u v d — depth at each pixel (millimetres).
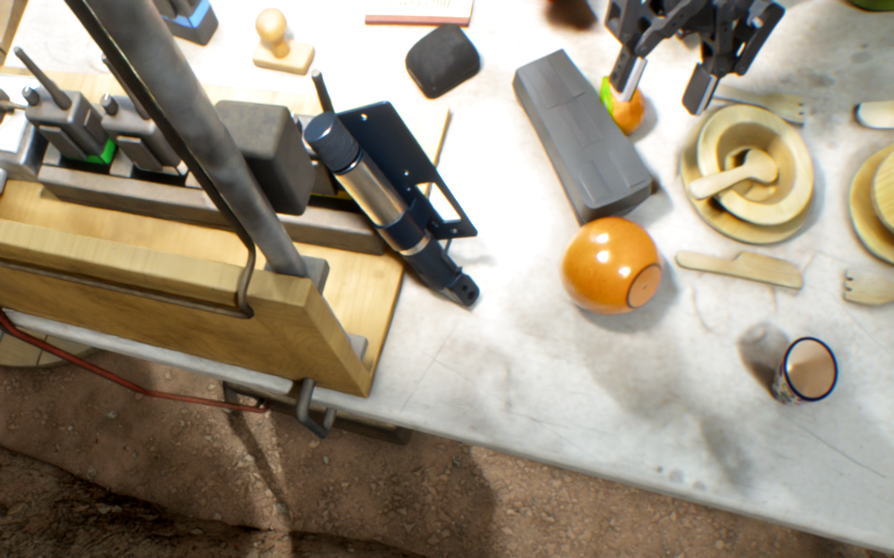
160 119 325
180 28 850
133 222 824
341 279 728
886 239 568
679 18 474
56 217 861
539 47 729
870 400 557
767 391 595
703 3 460
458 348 693
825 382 539
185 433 1570
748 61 499
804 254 602
